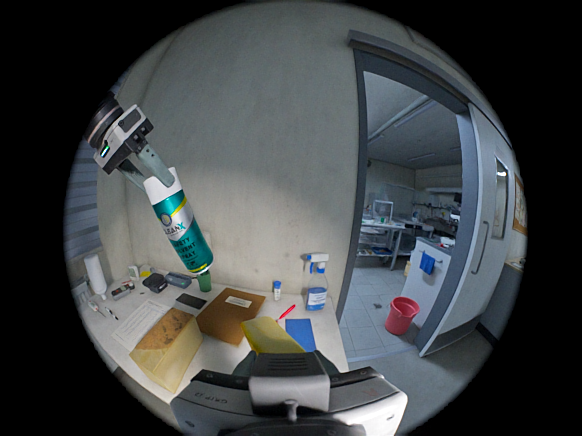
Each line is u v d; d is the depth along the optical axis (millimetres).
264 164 659
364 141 611
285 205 693
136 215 732
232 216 711
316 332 521
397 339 1149
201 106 593
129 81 324
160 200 186
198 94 574
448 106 595
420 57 361
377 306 1705
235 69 541
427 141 2763
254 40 480
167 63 478
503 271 649
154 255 783
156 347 227
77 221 322
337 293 776
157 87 534
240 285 786
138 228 751
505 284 574
